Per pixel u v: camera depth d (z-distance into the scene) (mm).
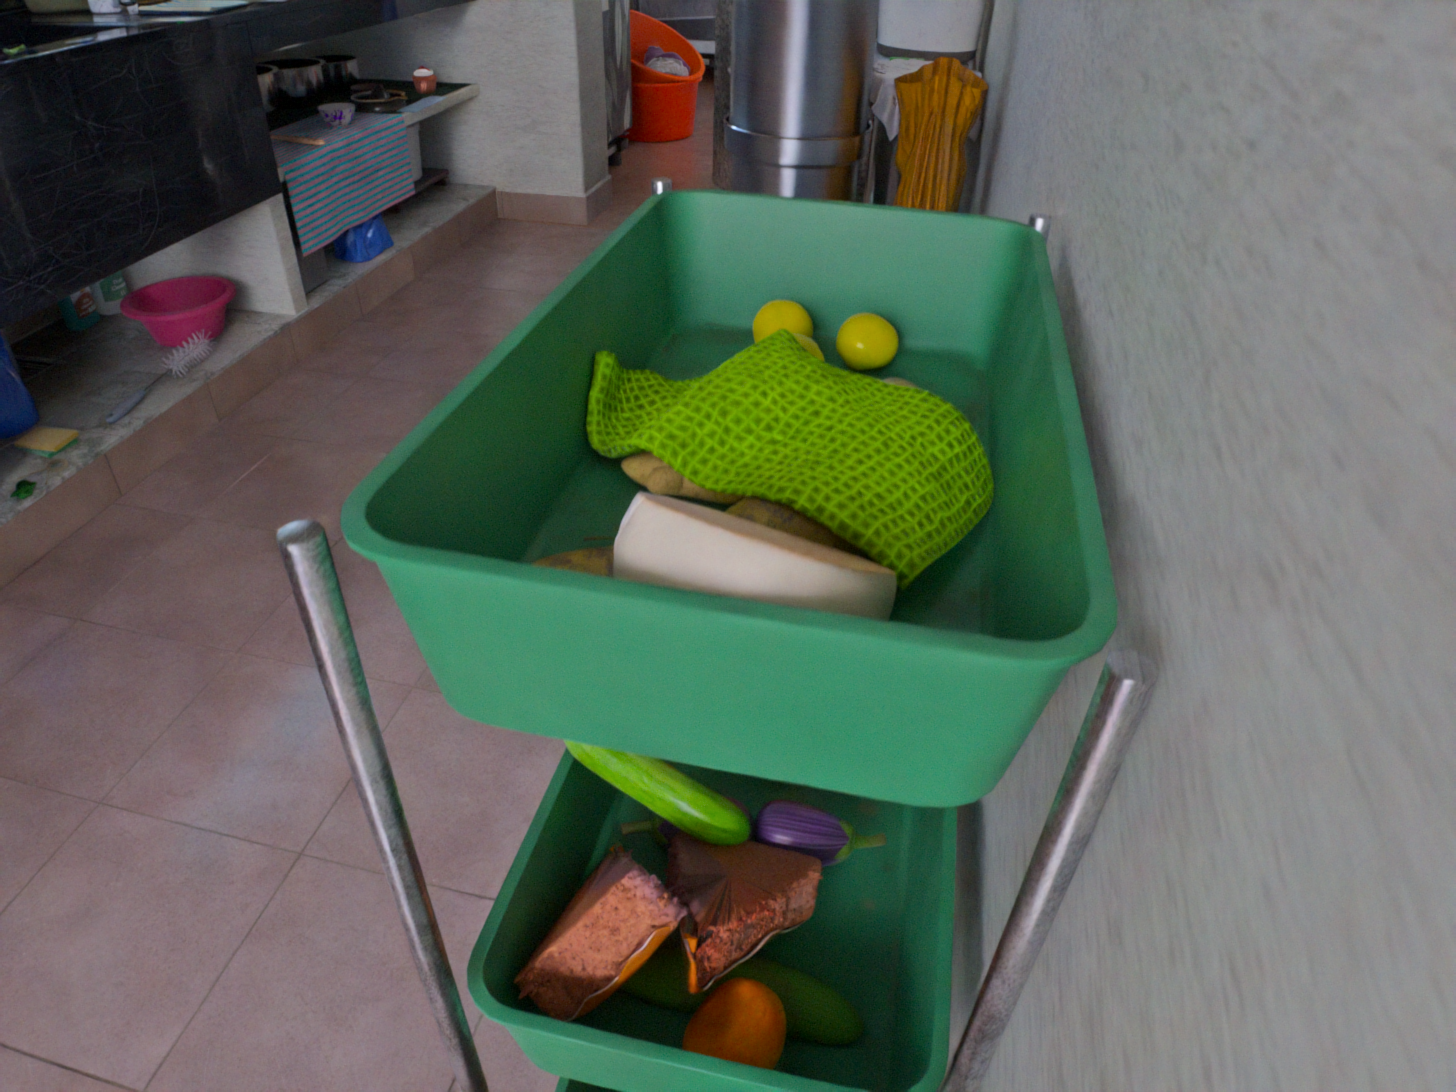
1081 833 308
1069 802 303
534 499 480
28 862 1124
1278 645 226
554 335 493
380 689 1393
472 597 324
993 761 332
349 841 1174
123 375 1969
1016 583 415
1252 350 270
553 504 502
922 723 318
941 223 647
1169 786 287
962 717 312
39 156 1472
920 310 679
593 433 536
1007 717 310
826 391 513
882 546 431
